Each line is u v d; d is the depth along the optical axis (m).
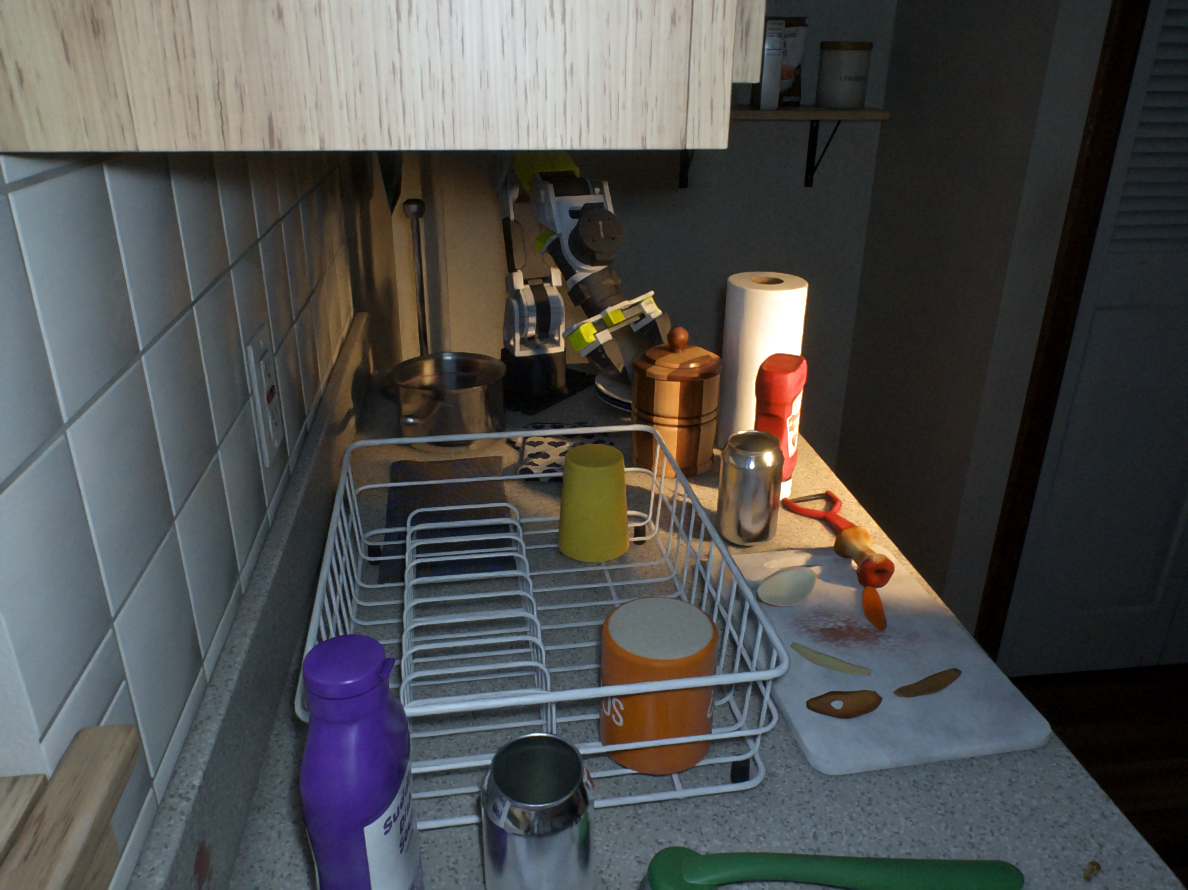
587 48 0.368
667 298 2.333
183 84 0.355
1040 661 2.175
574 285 1.136
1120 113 1.625
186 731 0.571
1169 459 1.986
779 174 2.241
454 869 0.591
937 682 0.750
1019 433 1.864
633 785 0.660
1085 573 2.086
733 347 1.139
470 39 0.361
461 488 1.089
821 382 2.487
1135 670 2.237
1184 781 1.899
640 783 0.662
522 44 0.365
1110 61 1.568
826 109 2.015
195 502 0.608
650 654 0.606
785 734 0.710
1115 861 0.602
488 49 0.364
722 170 2.219
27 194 0.396
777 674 0.585
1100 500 2.007
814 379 2.481
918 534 2.119
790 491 1.087
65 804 0.375
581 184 1.145
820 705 0.723
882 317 2.259
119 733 0.413
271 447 0.811
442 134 0.374
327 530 0.987
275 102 0.361
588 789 0.520
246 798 0.624
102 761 0.397
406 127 0.371
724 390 1.174
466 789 0.624
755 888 0.580
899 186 2.139
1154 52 1.619
